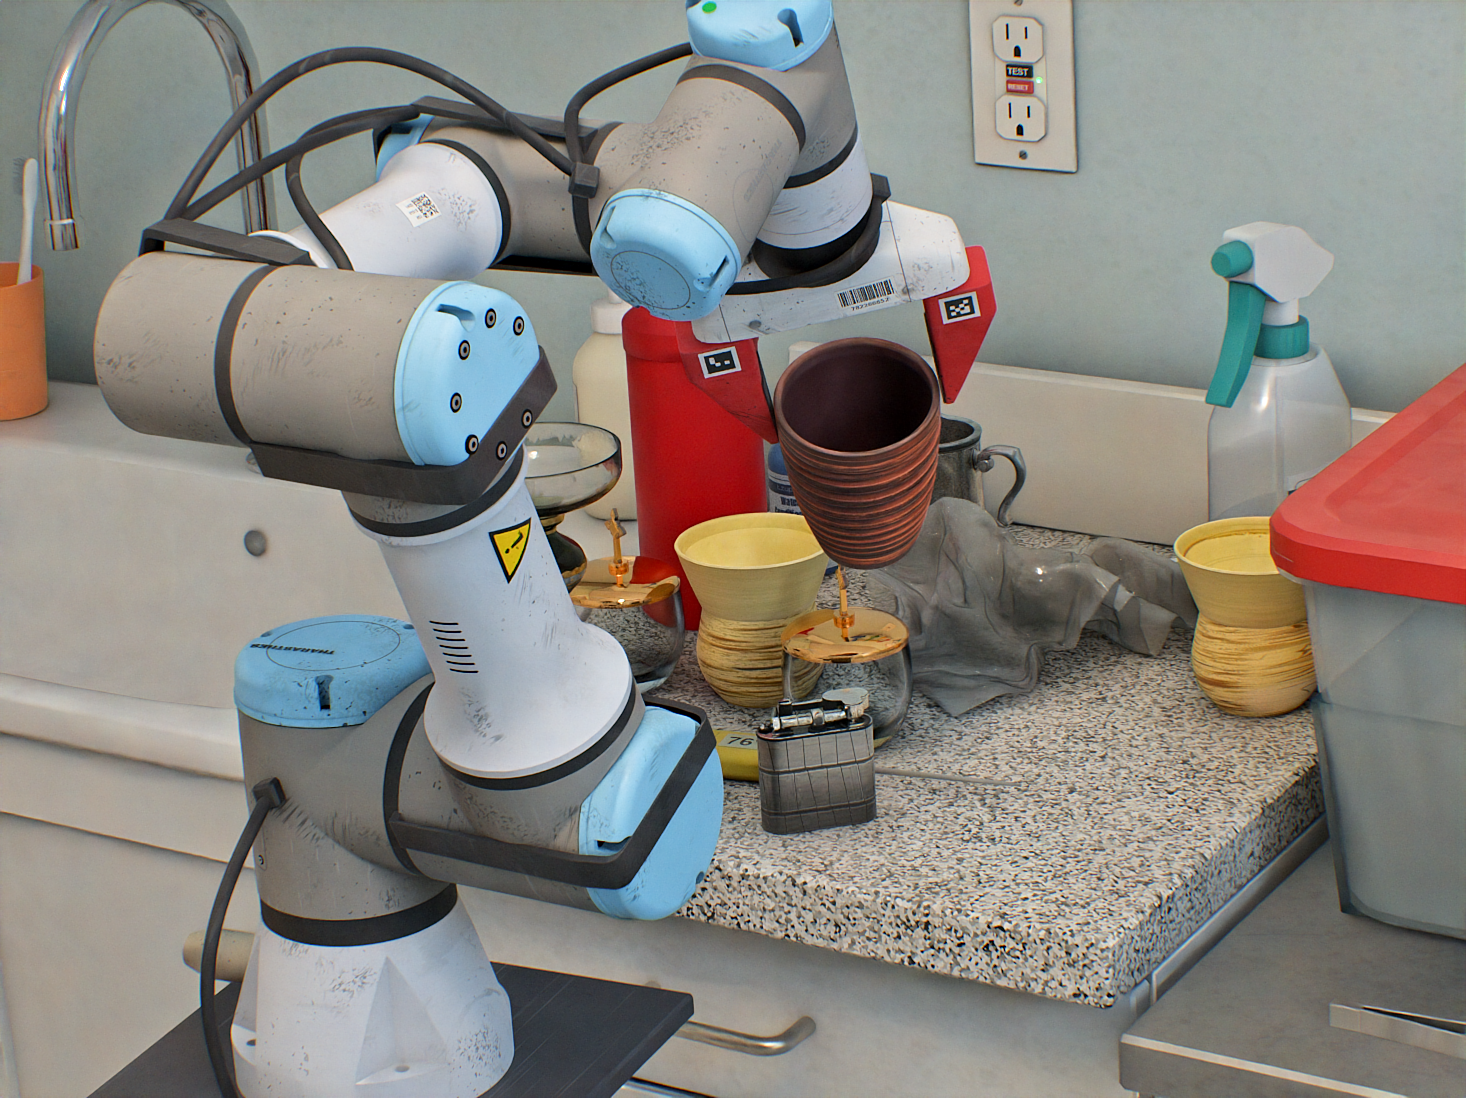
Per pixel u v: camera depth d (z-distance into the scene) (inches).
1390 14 85.64
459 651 60.35
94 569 104.68
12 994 91.67
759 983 78.10
